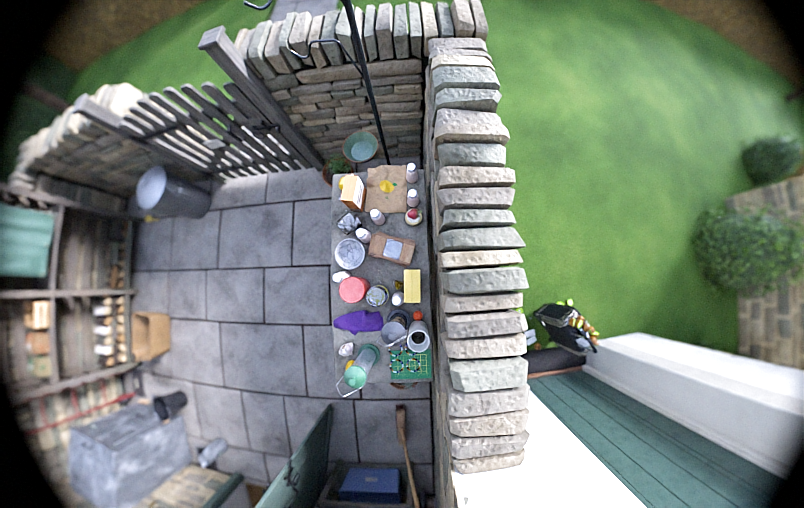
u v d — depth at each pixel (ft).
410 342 2.535
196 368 5.325
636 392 3.553
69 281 3.864
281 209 5.798
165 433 4.398
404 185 3.164
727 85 6.330
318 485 4.470
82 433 2.910
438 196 2.273
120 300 5.000
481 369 1.940
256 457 5.049
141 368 5.287
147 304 5.522
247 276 5.610
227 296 5.553
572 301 5.230
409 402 5.261
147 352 4.968
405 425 5.193
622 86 6.081
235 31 6.484
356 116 4.164
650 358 3.585
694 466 1.641
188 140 3.692
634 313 5.274
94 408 3.732
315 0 6.769
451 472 1.865
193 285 5.587
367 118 4.260
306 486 3.763
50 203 3.190
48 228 2.836
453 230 2.194
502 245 2.156
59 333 3.405
